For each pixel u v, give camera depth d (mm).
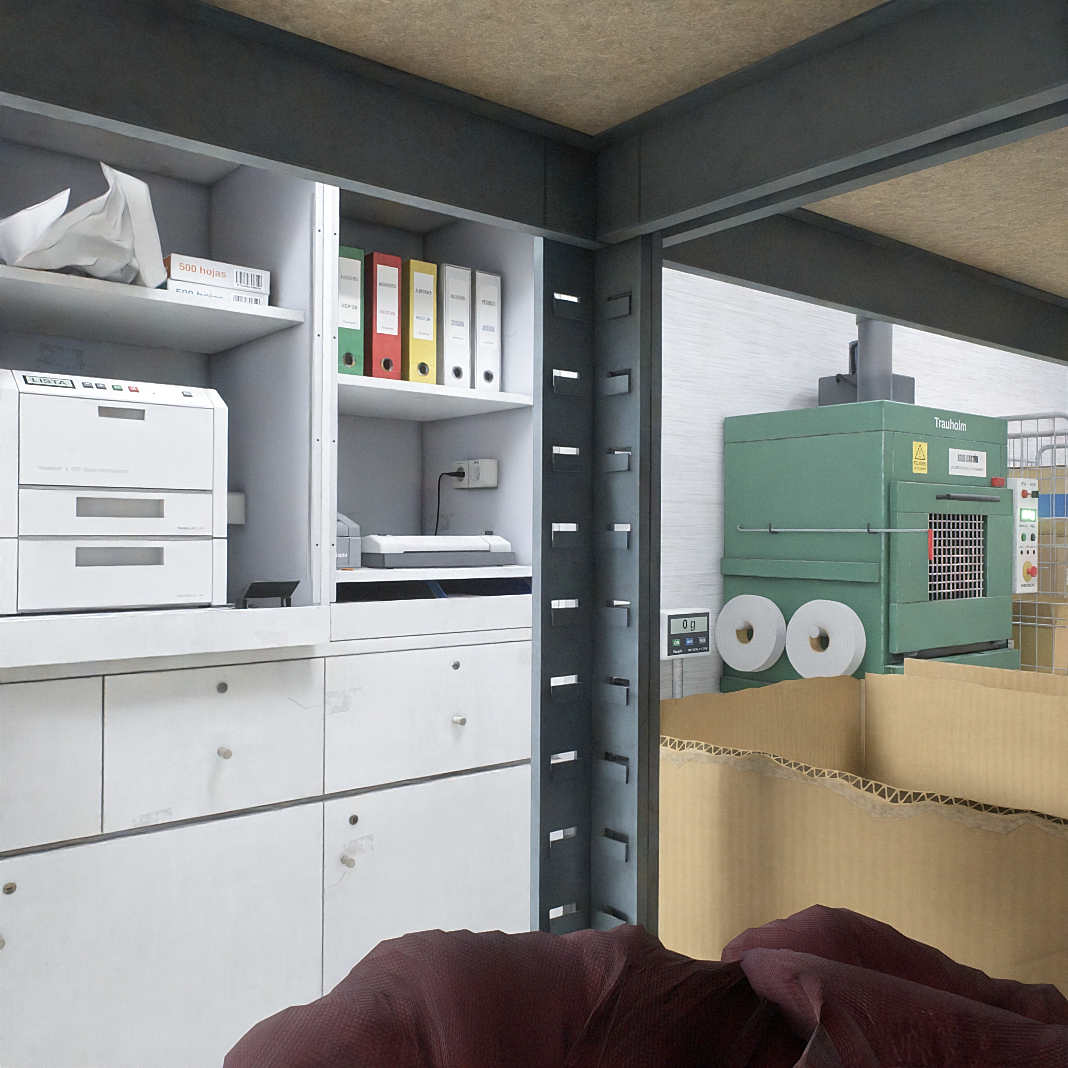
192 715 1824
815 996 183
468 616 2212
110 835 1754
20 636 1604
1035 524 3824
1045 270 720
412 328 2379
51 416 1676
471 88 430
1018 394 5210
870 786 476
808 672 3278
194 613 1781
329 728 1998
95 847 1719
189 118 370
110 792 1734
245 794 1888
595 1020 192
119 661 1744
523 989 203
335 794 2030
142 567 1770
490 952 215
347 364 2315
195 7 361
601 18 370
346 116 411
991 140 357
